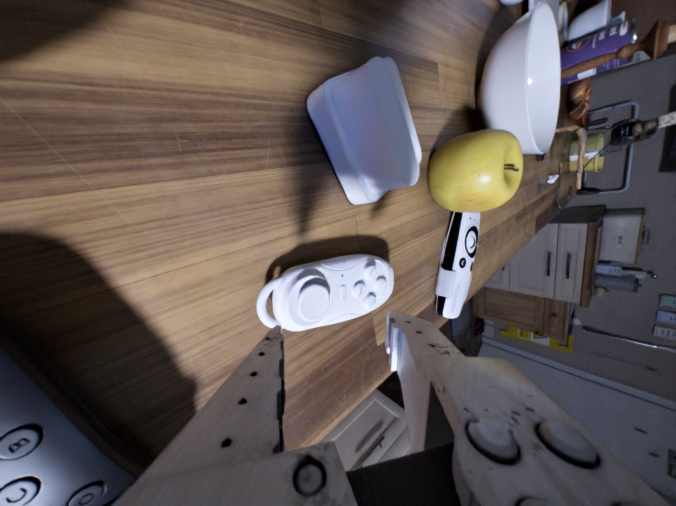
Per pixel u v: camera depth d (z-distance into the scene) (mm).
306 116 145
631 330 1861
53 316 88
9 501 65
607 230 1640
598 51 448
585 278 1552
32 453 68
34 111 80
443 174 206
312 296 130
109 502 81
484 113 259
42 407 70
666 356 1753
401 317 98
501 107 238
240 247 128
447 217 266
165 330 111
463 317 2456
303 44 139
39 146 82
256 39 123
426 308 256
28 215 82
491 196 192
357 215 180
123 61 93
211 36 110
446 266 256
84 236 91
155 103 100
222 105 116
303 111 144
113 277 97
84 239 91
